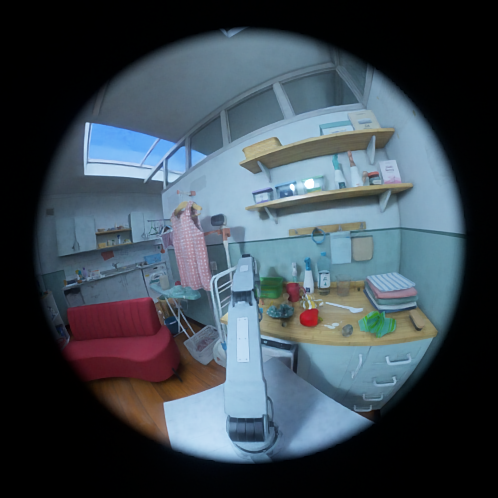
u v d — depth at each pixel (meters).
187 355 1.171
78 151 0.648
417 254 0.366
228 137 1.076
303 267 0.905
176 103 0.832
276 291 0.819
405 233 0.474
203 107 1.000
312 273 0.877
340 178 0.602
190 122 1.185
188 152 1.391
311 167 0.764
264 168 0.833
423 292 0.293
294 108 1.123
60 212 1.056
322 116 0.626
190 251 0.880
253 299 0.373
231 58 0.460
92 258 1.734
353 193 0.558
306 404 0.262
